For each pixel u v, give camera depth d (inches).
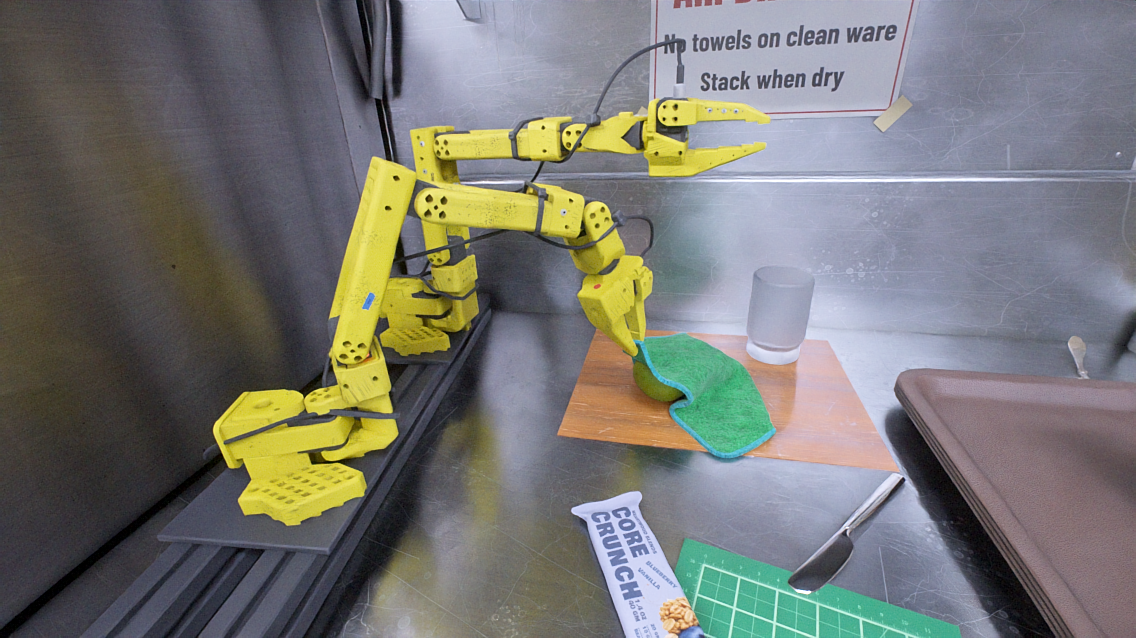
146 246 16.08
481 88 26.75
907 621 12.07
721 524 15.19
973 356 23.41
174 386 17.27
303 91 22.39
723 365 20.64
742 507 15.76
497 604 13.13
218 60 18.19
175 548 13.37
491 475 17.68
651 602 12.26
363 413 14.54
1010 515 13.35
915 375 19.86
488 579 13.84
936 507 15.33
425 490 17.14
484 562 14.36
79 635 12.80
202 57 17.58
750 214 25.25
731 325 27.70
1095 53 20.29
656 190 25.82
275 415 13.87
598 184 26.38
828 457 17.58
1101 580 12.13
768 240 25.61
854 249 24.81
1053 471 15.60
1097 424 17.54
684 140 16.48
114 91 14.90
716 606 12.68
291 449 14.19
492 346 26.79
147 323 16.25
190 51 17.14
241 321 19.86
